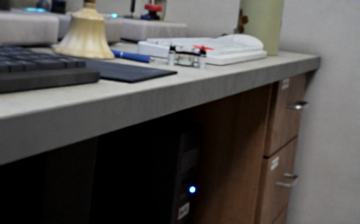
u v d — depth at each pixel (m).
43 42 1.134
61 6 1.311
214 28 2.147
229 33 2.137
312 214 2.114
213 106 1.685
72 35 1.060
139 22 1.545
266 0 1.727
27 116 0.526
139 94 0.736
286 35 2.094
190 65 1.146
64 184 1.561
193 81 0.910
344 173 2.081
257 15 1.732
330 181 2.093
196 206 1.714
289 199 2.128
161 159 1.516
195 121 1.699
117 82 0.786
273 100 1.671
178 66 1.099
